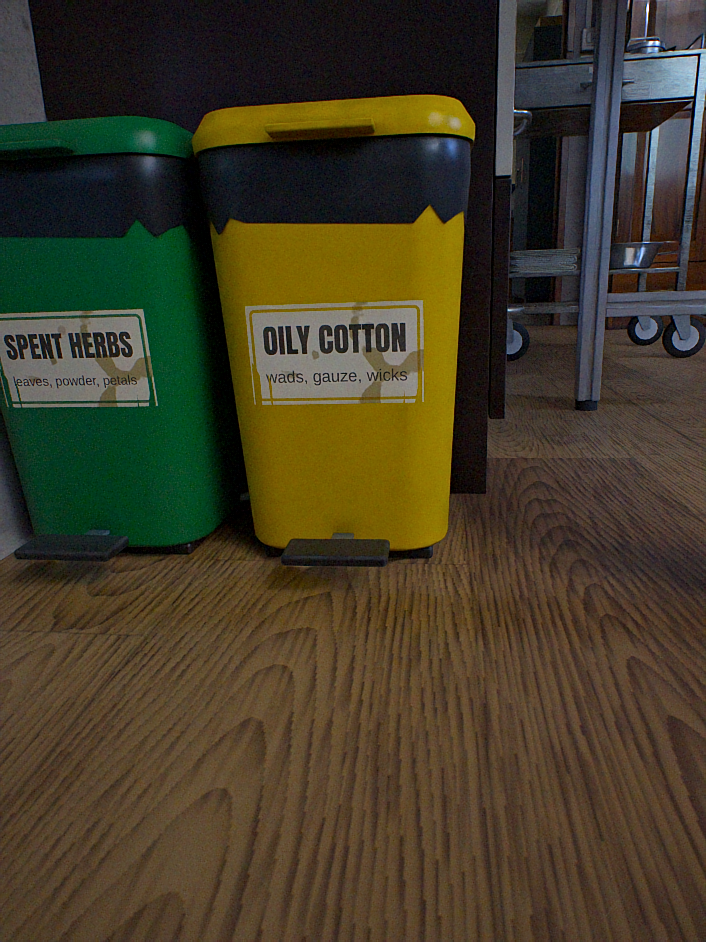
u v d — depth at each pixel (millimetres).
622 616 499
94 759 366
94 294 553
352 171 495
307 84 691
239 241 525
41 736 387
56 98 726
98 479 612
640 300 1190
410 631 488
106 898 282
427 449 570
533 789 333
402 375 545
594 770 344
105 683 437
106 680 440
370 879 286
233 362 574
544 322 3763
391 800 329
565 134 2166
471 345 746
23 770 359
